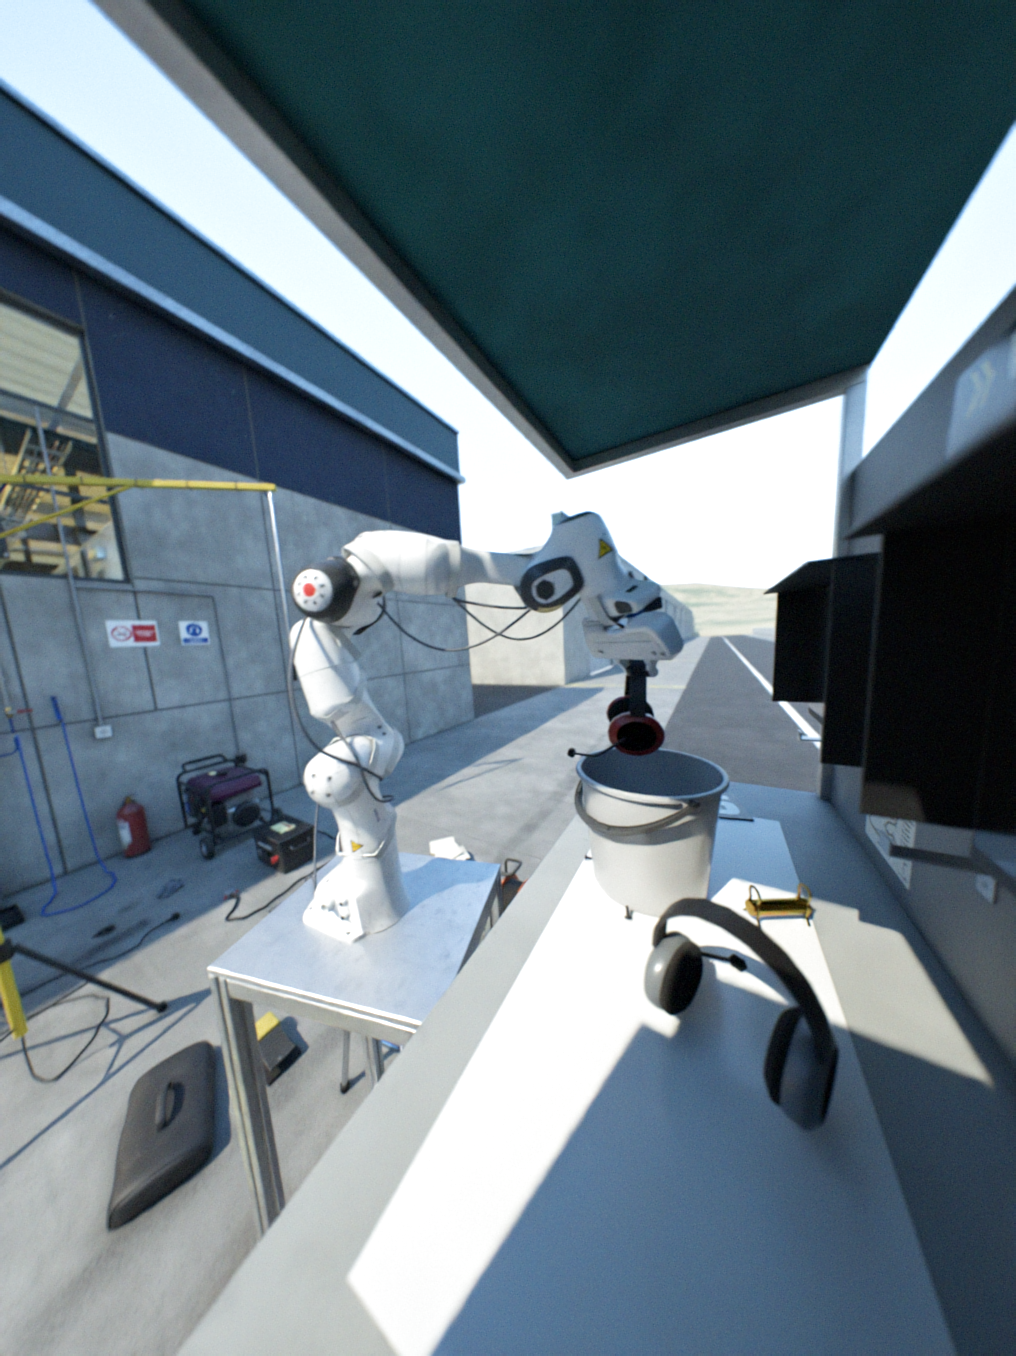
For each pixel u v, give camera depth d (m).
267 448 3.691
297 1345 0.265
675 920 0.631
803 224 0.557
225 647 3.408
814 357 0.838
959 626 0.337
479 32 0.364
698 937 0.593
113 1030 1.470
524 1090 0.406
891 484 0.704
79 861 2.645
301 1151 1.080
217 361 3.310
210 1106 1.167
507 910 0.679
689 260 0.601
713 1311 0.268
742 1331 0.259
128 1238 0.936
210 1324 0.275
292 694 0.563
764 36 0.377
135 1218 0.969
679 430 1.088
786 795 1.069
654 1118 0.376
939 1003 0.472
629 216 0.532
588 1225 0.310
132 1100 1.182
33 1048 1.418
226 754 3.433
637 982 0.523
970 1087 0.387
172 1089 1.192
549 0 0.348
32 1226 0.966
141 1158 1.030
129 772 2.863
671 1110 0.381
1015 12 0.371
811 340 0.787
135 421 2.853
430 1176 0.344
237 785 2.847
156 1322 0.815
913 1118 0.365
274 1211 0.729
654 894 0.626
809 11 0.363
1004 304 0.433
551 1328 0.265
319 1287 0.289
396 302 0.603
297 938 0.697
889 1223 0.302
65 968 1.325
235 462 3.449
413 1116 0.390
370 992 0.579
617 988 0.516
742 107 0.427
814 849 0.807
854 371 0.880
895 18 0.370
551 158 0.463
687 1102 0.387
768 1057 0.363
